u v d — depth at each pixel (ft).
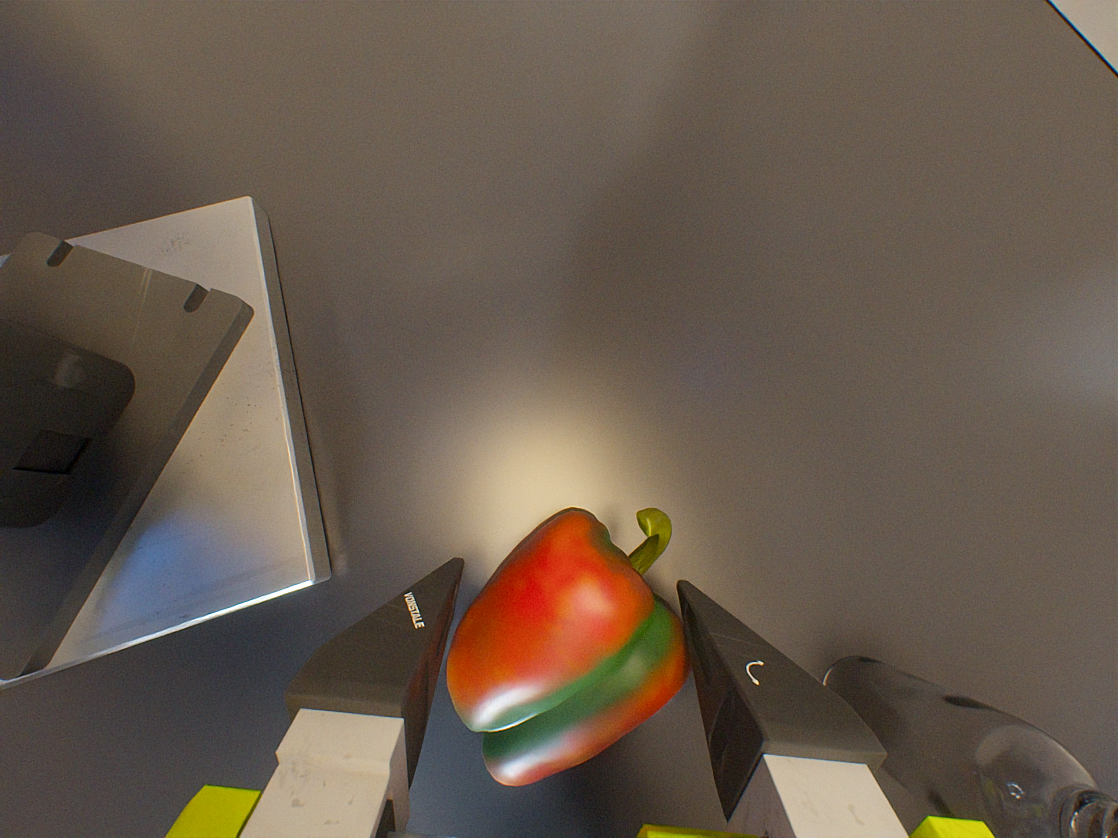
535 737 0.415
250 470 0.617
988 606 0.635
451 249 0.796
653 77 0.927
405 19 0.965
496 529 0.655
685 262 0.796
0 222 0.797
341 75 0.914
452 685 0.437
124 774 0.560
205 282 0.703
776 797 0.266
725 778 0.328
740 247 0.807
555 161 0.858
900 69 0.945
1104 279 0.800
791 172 0.859
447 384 0.720
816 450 0.698
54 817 0.546
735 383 0.729
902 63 0.951
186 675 0.594
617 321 0.759
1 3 0.959
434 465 0.681
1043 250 0.816
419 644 0.333
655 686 0.415
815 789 0.267
